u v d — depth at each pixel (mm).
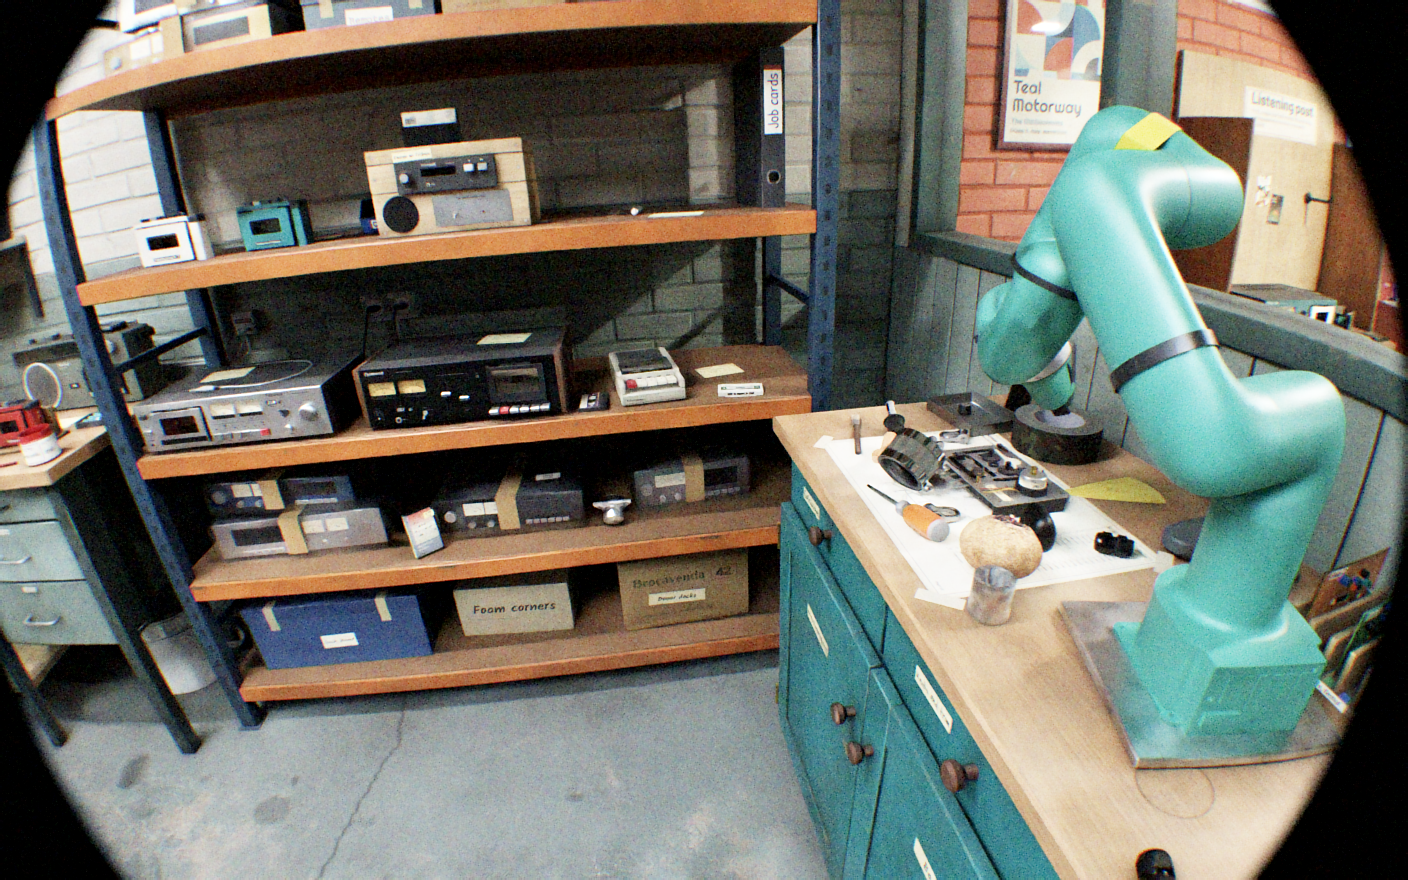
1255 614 436
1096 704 504
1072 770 449
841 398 1933
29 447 1083
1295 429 361
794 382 1453
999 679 543
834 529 952
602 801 1344
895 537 764
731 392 1381
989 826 550
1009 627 604
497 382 1292
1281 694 417
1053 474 887
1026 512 723
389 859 1213
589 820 1301
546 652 1600
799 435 1063
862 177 1676
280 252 1144
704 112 1563
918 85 1487
